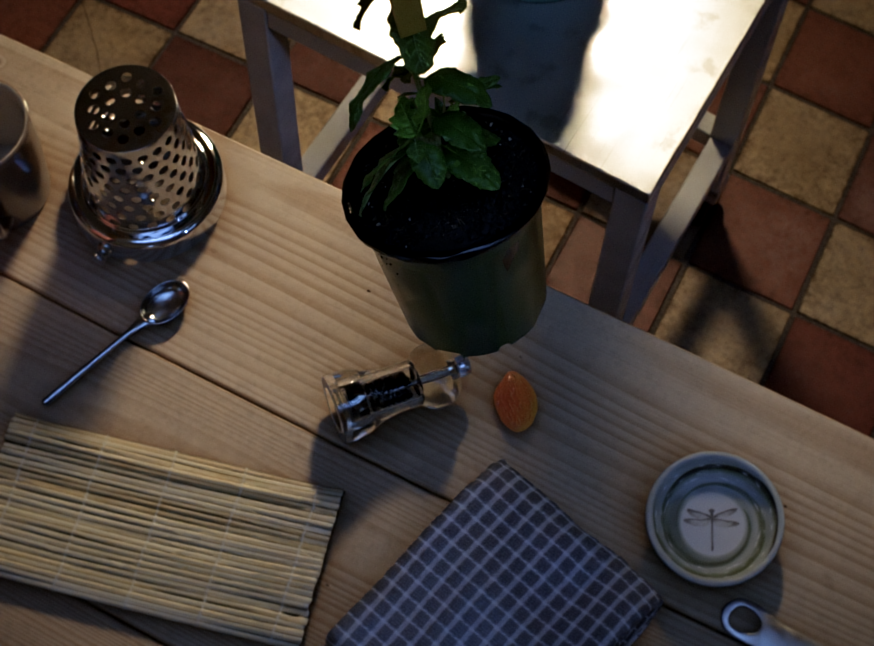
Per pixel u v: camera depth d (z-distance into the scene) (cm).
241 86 214.8
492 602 98.6
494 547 100.0
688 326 200.3
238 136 211.5
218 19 219.5
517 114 140.5
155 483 107.9
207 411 111.1
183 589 104.7
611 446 110.3
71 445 108.6
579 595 99.0
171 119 107.4
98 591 104.4
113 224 114.2
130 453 108.6
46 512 106.9
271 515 106.8
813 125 213.4
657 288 202.4
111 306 114.4
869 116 214.2
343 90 214.7
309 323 114.0
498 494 101.6
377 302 114.8
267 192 118.6
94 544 105.9
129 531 106.5
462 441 110.3
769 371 198.0
